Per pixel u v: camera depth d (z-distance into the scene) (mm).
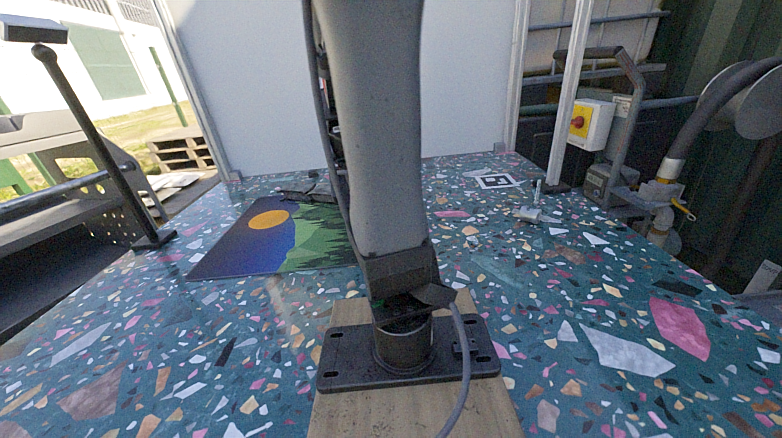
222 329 387
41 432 290
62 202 1073
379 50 156
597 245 465
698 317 332
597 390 274
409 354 274
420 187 216
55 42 463
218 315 410
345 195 406
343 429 257
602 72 1298
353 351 314
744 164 1141
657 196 834
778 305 857
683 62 1299
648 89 1344
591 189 1131
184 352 360
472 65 835
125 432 282
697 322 326
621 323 335
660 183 829
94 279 521
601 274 407
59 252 1090
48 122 804
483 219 572
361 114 172
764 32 1021
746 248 1142
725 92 721
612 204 1091
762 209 1088
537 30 1240
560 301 372
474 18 780
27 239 773
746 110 724
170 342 376
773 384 264
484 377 283
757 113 729
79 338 398
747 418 243
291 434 266
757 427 237
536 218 525
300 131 909
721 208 1237
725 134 1170
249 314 406
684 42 1288
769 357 285
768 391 259
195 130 3743
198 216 721
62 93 471
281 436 266
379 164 192
